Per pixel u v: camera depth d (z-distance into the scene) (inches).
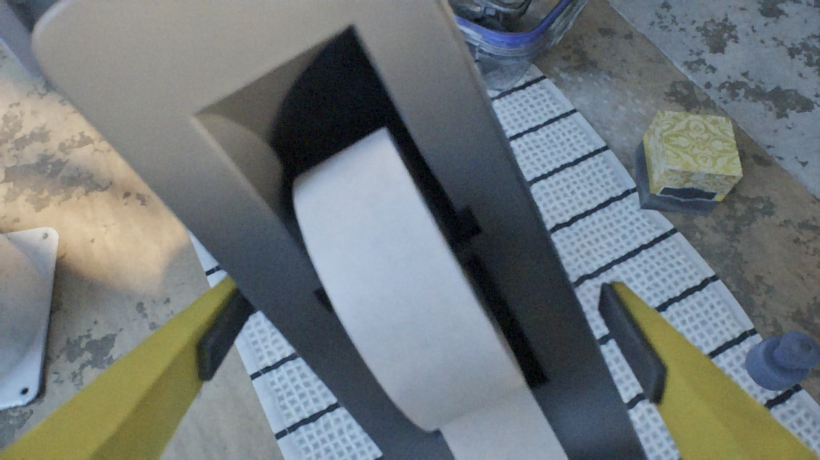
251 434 14.75
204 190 3.68
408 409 3.81
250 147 4.20
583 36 21.11
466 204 4.14
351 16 3.32
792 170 18.30
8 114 19.73
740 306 16.06
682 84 19.99
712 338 15.65
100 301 16.49
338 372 4.62
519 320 4.71
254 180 3.88
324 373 4.60
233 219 3.83
